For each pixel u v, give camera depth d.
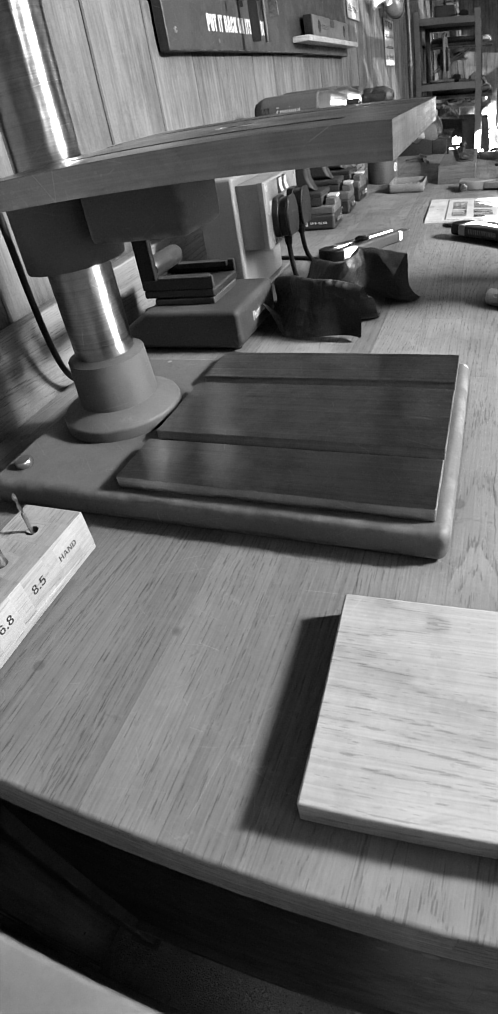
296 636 0.312
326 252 0.874
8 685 0.314
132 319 0.750
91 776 0.263
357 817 0.215
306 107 0.938
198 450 0.417
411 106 0.271
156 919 0.749
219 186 0.687
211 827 0.236
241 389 0.487
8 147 0.354
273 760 0.257
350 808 0.218
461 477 0.401
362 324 0.656
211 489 0.379
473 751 0.228
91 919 0.843
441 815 0.210
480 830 0.202
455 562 0.338
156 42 0.744
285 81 1.233
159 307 0.663
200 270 0.691
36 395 0.599
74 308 0.423
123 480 0.405
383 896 0.204
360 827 0.220
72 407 0.502
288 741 0.264
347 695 0.259
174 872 0.450
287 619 0.322
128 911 0.806
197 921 0.616
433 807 0.213
